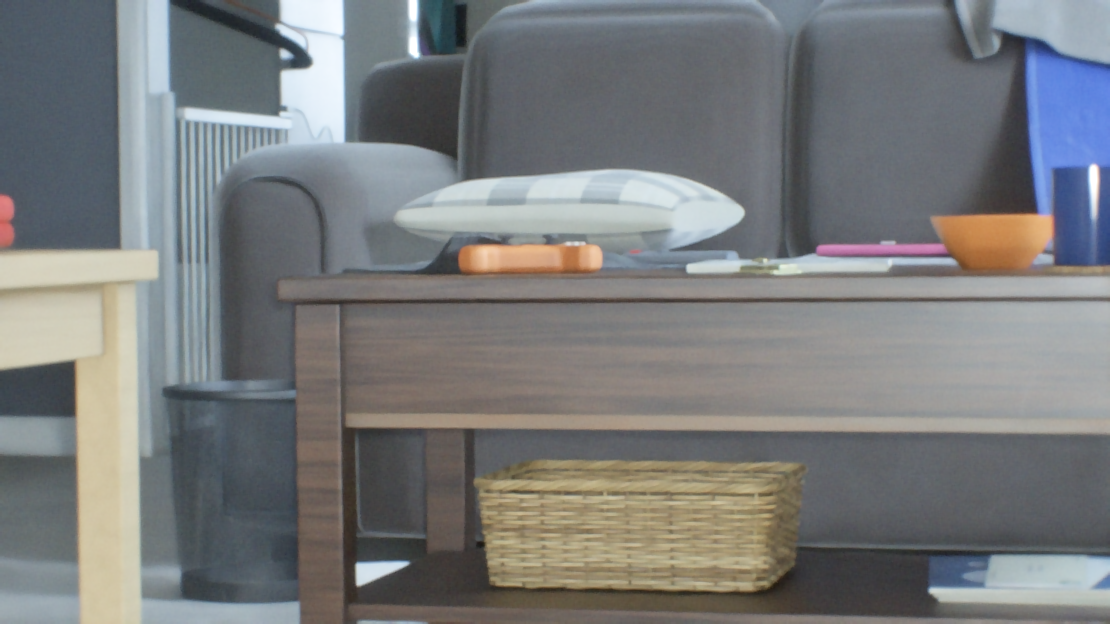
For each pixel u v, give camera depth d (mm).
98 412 2030
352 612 2944
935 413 2795
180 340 7519
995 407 2781
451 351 2909
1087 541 3851
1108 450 3835
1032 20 4332
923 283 2762
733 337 2839
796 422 2826
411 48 8573
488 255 2969
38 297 1913
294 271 4072
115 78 6165
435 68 4800
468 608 2914
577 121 4530
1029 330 2770
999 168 4359
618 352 2868
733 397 2842
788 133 4501
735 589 2991
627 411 2868
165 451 6239
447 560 3304
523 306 2889
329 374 2924
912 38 4429
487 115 4580
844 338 2813
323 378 2926
